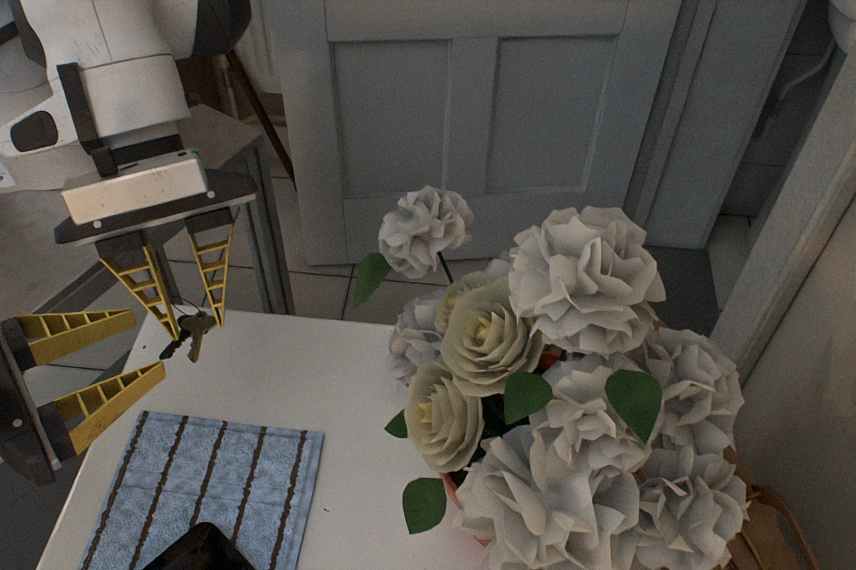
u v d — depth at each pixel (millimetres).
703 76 1694
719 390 504
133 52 535
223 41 651
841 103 743
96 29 525
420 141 1761
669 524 483
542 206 1924
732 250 2097
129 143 553
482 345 511
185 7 619
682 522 494
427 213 577
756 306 915
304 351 802
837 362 743
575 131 1767
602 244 438
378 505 694
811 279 817
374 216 1914
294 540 668
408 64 1605
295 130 1699
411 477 712
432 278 2022
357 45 1564
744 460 960
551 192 1892
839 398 733
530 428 498
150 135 558
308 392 770
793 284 836
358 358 797
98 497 696
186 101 579
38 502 1347
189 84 1941
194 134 1091
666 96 1742
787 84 1823
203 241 2100
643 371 474
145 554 659
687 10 1584
